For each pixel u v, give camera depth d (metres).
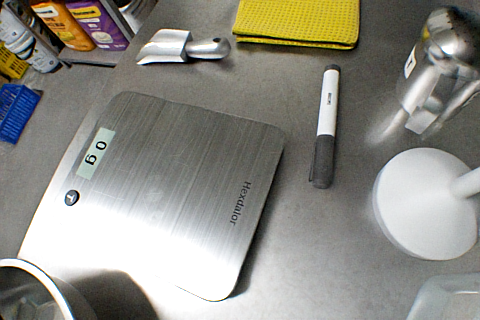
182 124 0.259
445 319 0.168
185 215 0.221
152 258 0.211
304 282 0.200
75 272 0.236
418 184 0.181
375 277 0.192
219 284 0.195
